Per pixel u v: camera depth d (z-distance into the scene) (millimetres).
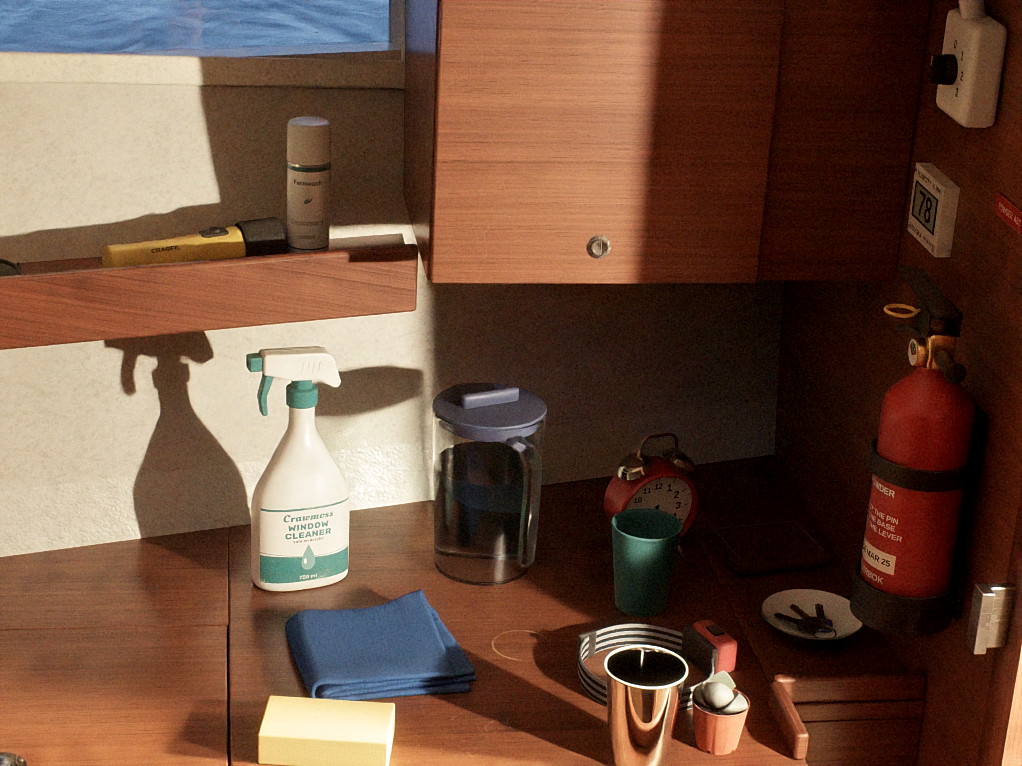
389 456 2348
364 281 2093
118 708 1919
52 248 2134
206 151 2183
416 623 2056
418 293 2313
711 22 1936
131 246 2068
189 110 2170
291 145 2096
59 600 2108
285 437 2105
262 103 2199
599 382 2435
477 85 1929
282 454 2101
